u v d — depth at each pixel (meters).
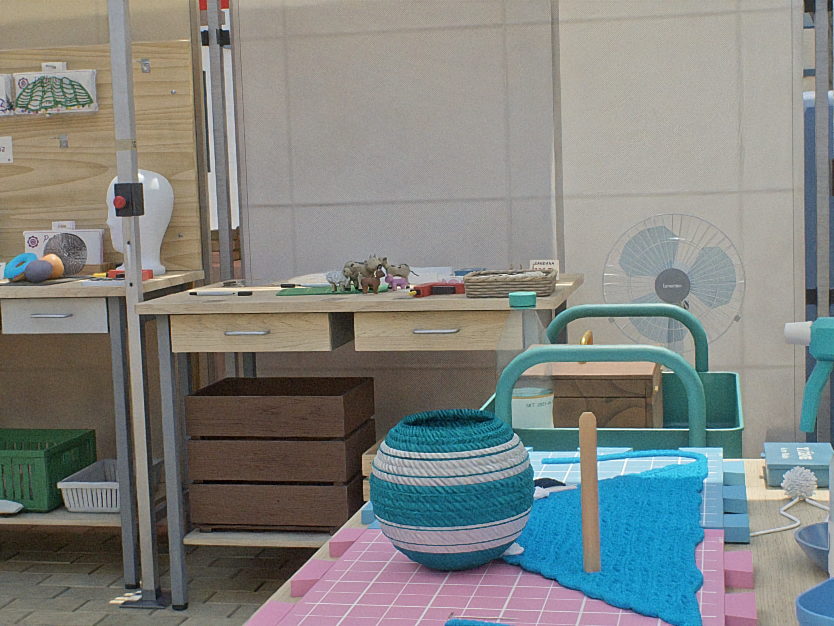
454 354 3.897
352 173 3.904
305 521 3.342
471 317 3.143
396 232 3.894
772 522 1.137
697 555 1.008
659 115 3.714
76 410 4.161
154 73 3.890
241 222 3.985
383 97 3.862
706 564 0.985
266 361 4.015
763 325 3.717
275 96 3.926
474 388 3.896
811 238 3.926
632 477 1.236
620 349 1.425
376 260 3.337
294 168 3.938
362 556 1.037
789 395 3.721
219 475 3.376
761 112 3.658
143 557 3.430
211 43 3.934
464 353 3.891
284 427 3.328
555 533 1.065
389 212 3.892
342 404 3.292
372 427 3.563
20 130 3.993
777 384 3.725
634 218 3.756
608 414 1.564
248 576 3.638
